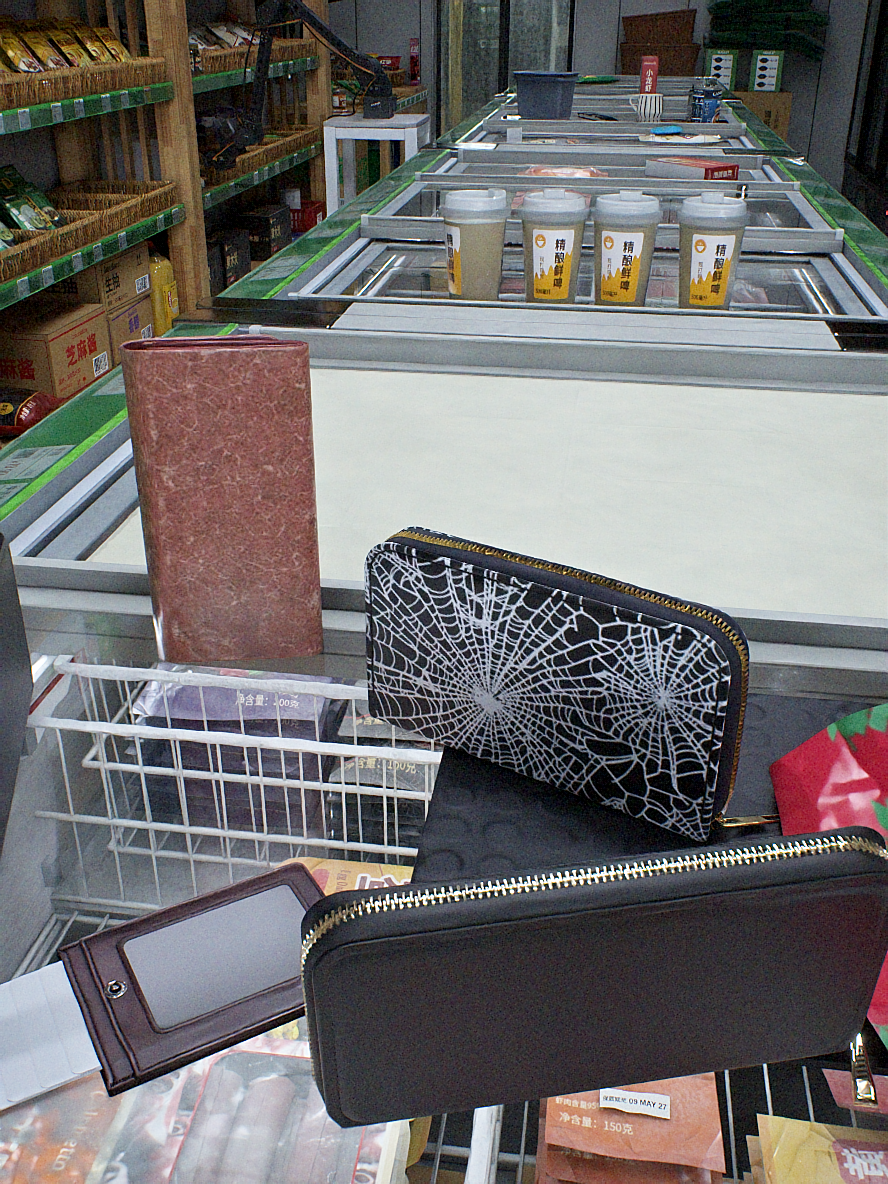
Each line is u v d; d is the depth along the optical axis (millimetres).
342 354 1355
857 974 399
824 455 1080
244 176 4627
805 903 373
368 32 7288
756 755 599
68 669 830
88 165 4004
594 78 5291
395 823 863
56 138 3971
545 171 2581
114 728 820
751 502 978
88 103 3237
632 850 532
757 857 372
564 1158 654
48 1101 413
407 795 845
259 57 3936
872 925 385
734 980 389
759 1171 641
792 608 808
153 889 921
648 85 4758
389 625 592
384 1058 382
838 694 707
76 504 946
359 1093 390
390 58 7179
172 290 4019
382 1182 538
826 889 371
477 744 590
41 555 877
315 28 3822
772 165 2859
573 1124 652
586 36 7117
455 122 10742
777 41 6640
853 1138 638
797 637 709
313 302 1477
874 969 400
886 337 1337
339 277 1760
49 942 885
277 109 6307
